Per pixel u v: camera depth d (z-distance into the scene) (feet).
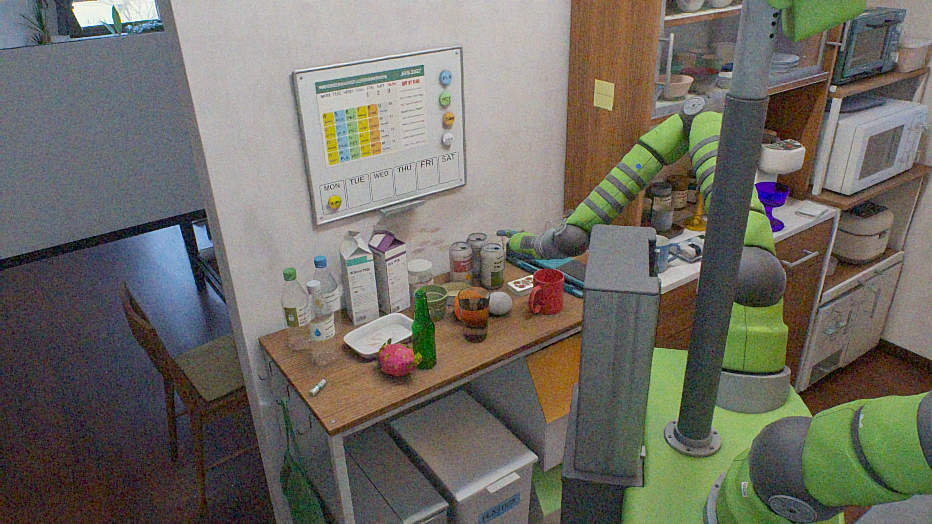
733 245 3.031
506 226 6.943
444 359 5.361
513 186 6.795
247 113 5.017
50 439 8.960
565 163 7.039
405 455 6.393
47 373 10.274
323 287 5.954
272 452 6.301
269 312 5.739
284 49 4.999
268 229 5.454
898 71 8.347
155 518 7.726
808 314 8.476
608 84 6.223
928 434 2.072
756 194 4.192
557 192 7.184
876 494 2.277
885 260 9.134
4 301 12.275
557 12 6.308
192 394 7.094
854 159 7.763
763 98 2.756
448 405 6.996
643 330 3.030
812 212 7.706
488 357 5.367
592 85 6.397
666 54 7.273
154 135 8.718
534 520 6.994
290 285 5.758
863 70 7.826
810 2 2.473
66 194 8.367
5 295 12.472
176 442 8.462
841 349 9.394
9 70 7.580
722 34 7.679
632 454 3.367
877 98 8.631
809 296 8.302
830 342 9.037
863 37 8.160
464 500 5.924
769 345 3.811
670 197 7.737
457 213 6.511
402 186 5.999
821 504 2.487
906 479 2.170
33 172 8.075
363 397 4.971
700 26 7.418
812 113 7.699
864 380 9.542
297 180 5.441
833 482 2.362
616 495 3.448
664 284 6.440
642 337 3.048
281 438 6.207
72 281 12.879
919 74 8.392
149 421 9.221
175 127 8.833
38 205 8.231
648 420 3.800
